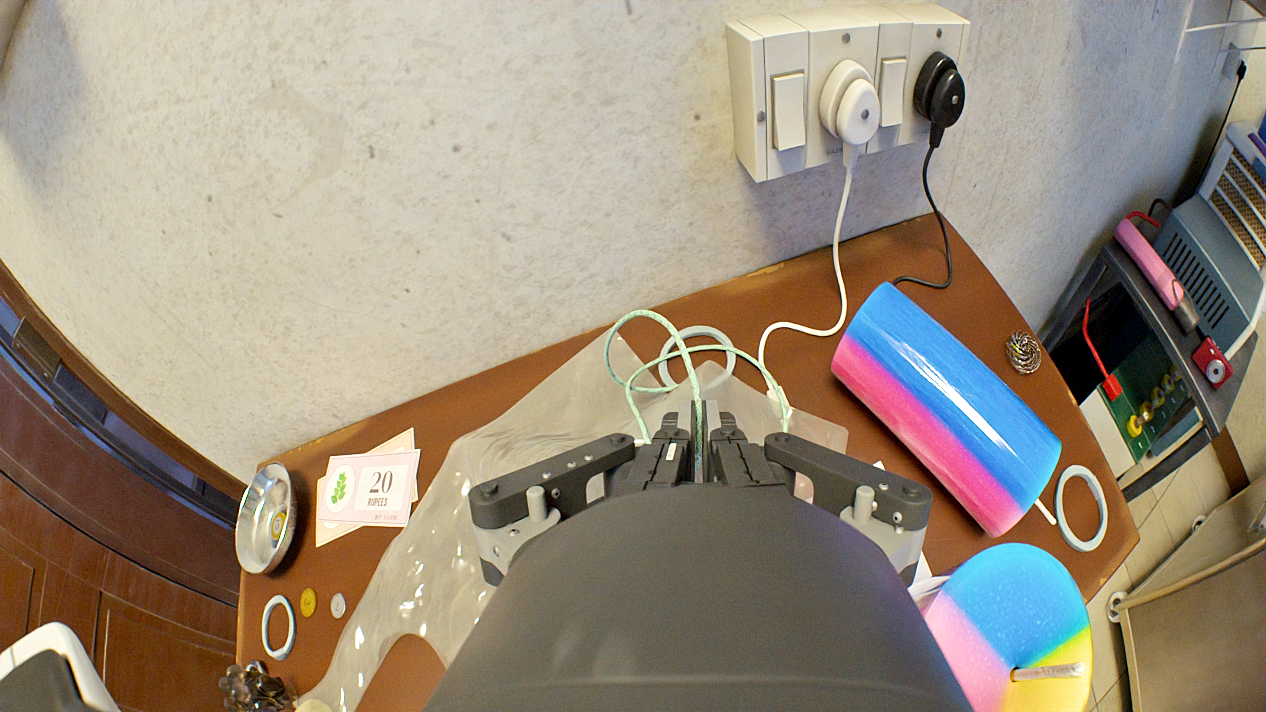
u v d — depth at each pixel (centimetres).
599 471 12.5
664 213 29.6
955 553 20.4
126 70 8.6
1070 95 26.4
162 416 26.7
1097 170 36.3
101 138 9.5
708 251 33.2
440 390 35.9
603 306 34.7
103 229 12.9
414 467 31.9
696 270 34.4
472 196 24.6
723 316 33.7
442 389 35.9
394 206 23.3
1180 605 30.0
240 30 12.0
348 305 27.2
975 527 20.7
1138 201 46.2
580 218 28.1
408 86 18.5
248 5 11.4
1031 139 30.5
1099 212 44.6
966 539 20.6
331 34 14.8
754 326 32.6
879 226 35.6
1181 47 18.0
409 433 33.9
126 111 10.0
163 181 14.4
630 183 27.1
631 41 20.3
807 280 33.9
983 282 29.8
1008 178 34.3
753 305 33.7
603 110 23.0
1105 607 58.4
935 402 20.0
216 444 32.5
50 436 29.9
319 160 19.3
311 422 34.9
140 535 55.1
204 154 15.2
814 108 21.8
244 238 20.1
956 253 32.0
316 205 21.1
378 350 31.2
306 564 28.7
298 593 27.2
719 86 23.4
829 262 34.4
